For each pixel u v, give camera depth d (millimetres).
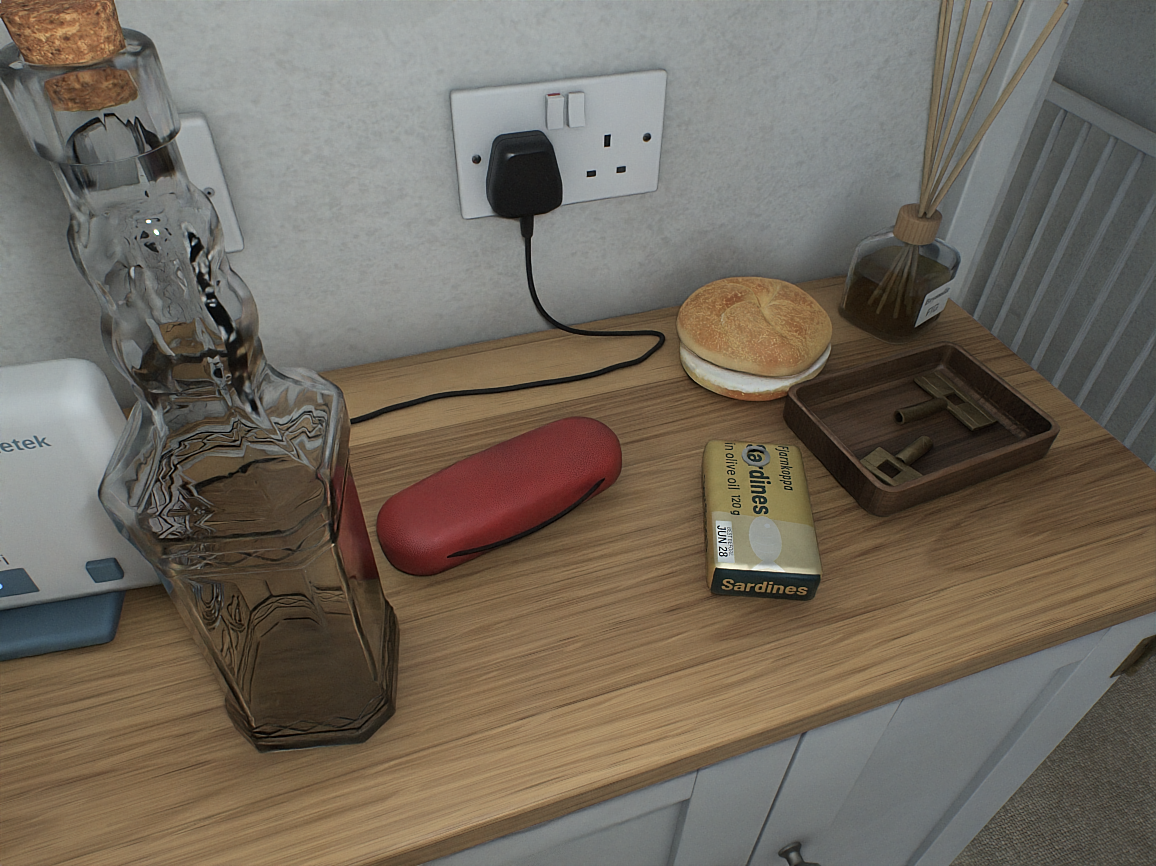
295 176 505
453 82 499
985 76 551
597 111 533
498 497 458
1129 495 524
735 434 559
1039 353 1871
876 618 451
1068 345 1863
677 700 413
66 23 192
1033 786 1370
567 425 506
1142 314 1673
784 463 499
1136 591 468
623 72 527
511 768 386
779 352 569
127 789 375
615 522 499
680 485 523
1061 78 1736
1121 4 1578
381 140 508
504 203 529
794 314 584
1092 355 1807
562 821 428
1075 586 470
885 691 424
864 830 678
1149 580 474
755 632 443
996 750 647
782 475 492
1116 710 1475
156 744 391
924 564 479
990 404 575
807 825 584
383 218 543
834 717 424
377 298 581
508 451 486
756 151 605
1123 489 527
